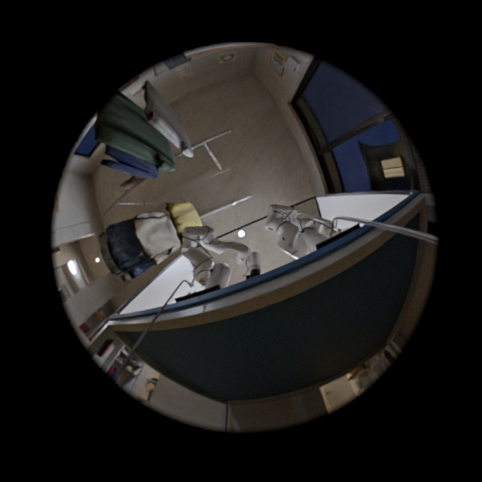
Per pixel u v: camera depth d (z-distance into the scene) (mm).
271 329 345
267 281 301
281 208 779
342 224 1007
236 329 343
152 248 910
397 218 233
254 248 1954
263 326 341
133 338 390
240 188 1743
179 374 470
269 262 2013
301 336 362
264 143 1585
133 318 342
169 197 1708
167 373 451
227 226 1870
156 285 822
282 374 452
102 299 1338
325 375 523
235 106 1420
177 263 1194
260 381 473
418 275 292
